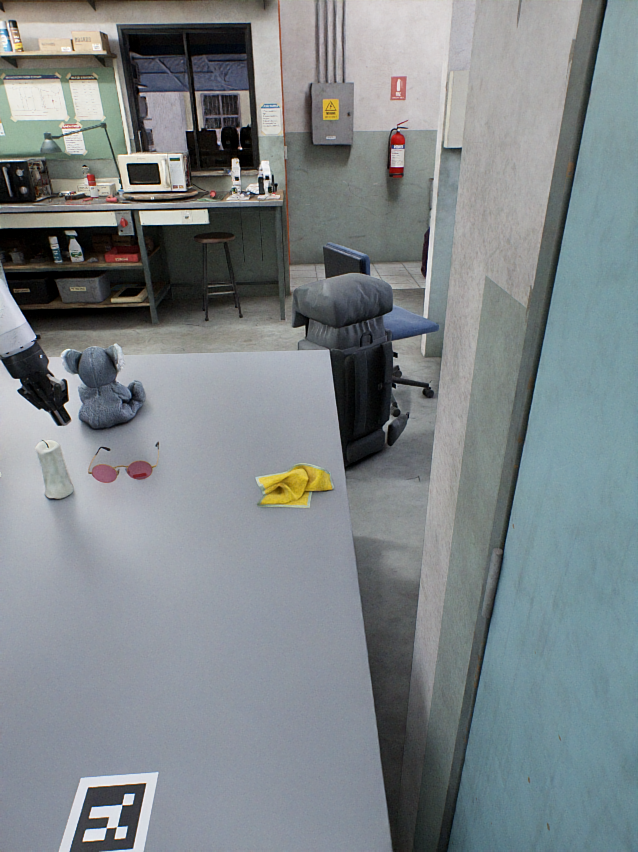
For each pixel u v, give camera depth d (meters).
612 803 0.327
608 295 0.312
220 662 0.788
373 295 2.295
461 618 0.636
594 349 0.329
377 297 2.309
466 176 0.558
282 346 3.973
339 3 5.065
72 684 0.761
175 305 4.888
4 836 0.600
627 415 0.298
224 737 0.693
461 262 0.585
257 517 1.073
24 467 1.241
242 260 4.937
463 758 0.652
